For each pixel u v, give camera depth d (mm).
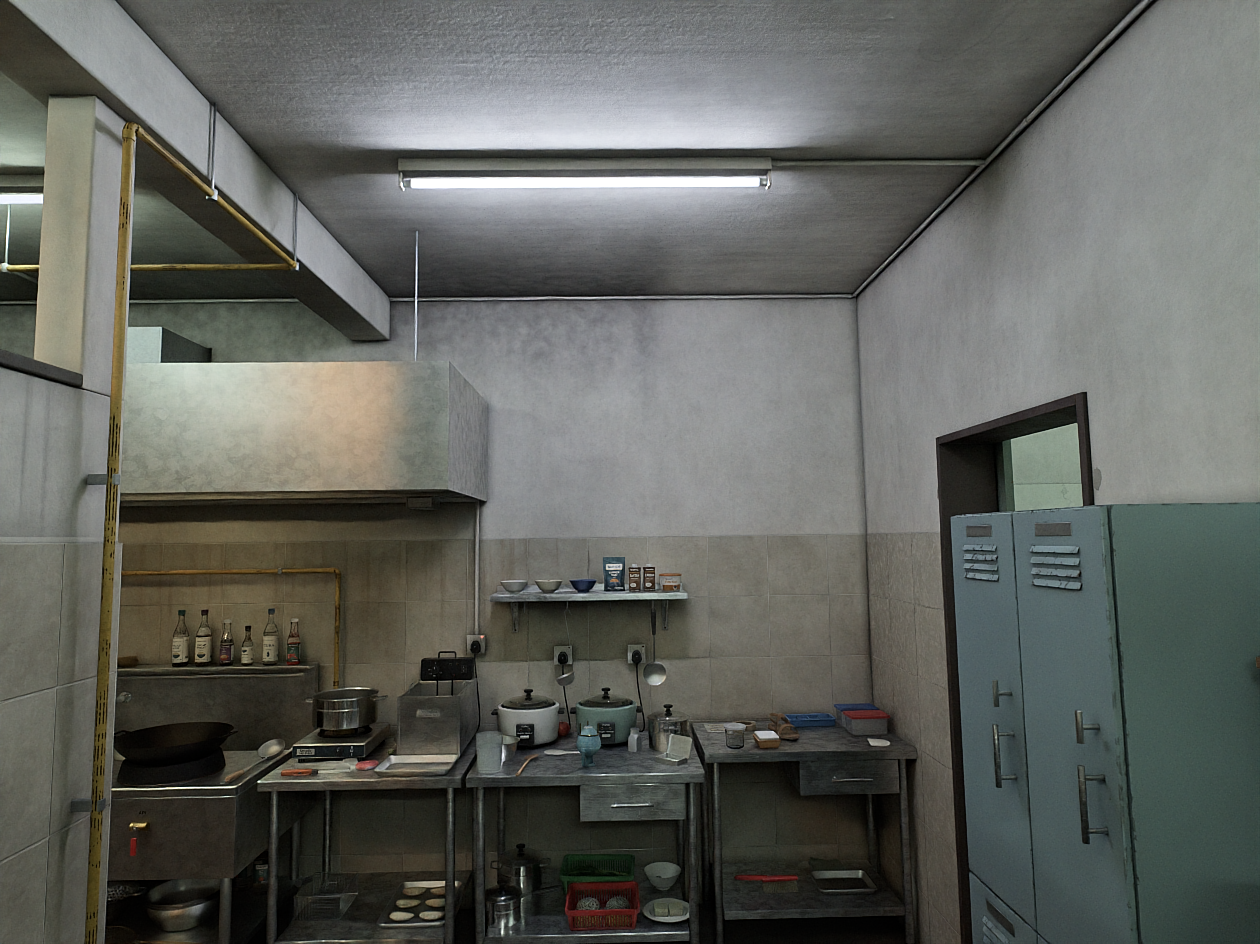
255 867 3478
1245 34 1574
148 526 3893
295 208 2813
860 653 3895
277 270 2958
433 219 3047
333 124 2346
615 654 3872
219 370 3010
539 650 3867
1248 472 1580
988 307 2654
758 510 3957
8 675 1504
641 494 3954
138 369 3005
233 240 2660
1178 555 1362
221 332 3990
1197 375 1714
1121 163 1958
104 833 1781
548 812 3796
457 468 3170
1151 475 1863
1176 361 1777
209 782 3154
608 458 3968
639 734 3469
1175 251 1776
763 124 2381
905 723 3441
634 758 3340
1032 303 2378
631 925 3154
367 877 3648
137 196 2810
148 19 1866
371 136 2418
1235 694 1341
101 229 1805
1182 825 1319
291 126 2354
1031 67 2109
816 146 2520
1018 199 2451
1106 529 1368
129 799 2972
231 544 3887
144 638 3836
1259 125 1543
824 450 3992
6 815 1494
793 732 3570
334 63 2048
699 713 3853
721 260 3543
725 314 4049
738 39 1973
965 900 2880
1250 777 1329
